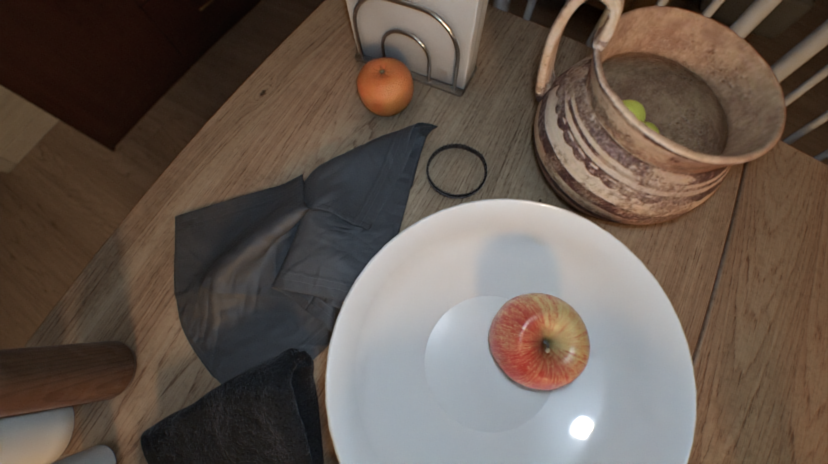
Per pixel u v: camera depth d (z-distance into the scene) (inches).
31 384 7.22
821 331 10.83
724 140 9.04
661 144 6.84
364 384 9.05
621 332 9.45
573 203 10.18
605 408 9.21
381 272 8.88
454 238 10.09
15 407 6.98
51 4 31.76
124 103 44.28
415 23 11.48
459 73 12.90
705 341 10.77
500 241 10.43
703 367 10.51
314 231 11.26
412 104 13.65
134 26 40.30
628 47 8.98
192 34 47.96
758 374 10.41
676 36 8.61
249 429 8.80
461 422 9.86
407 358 10.13
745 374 10.42
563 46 14.76
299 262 10.88
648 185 8.14
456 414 9.93
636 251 11.75
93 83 39.45
